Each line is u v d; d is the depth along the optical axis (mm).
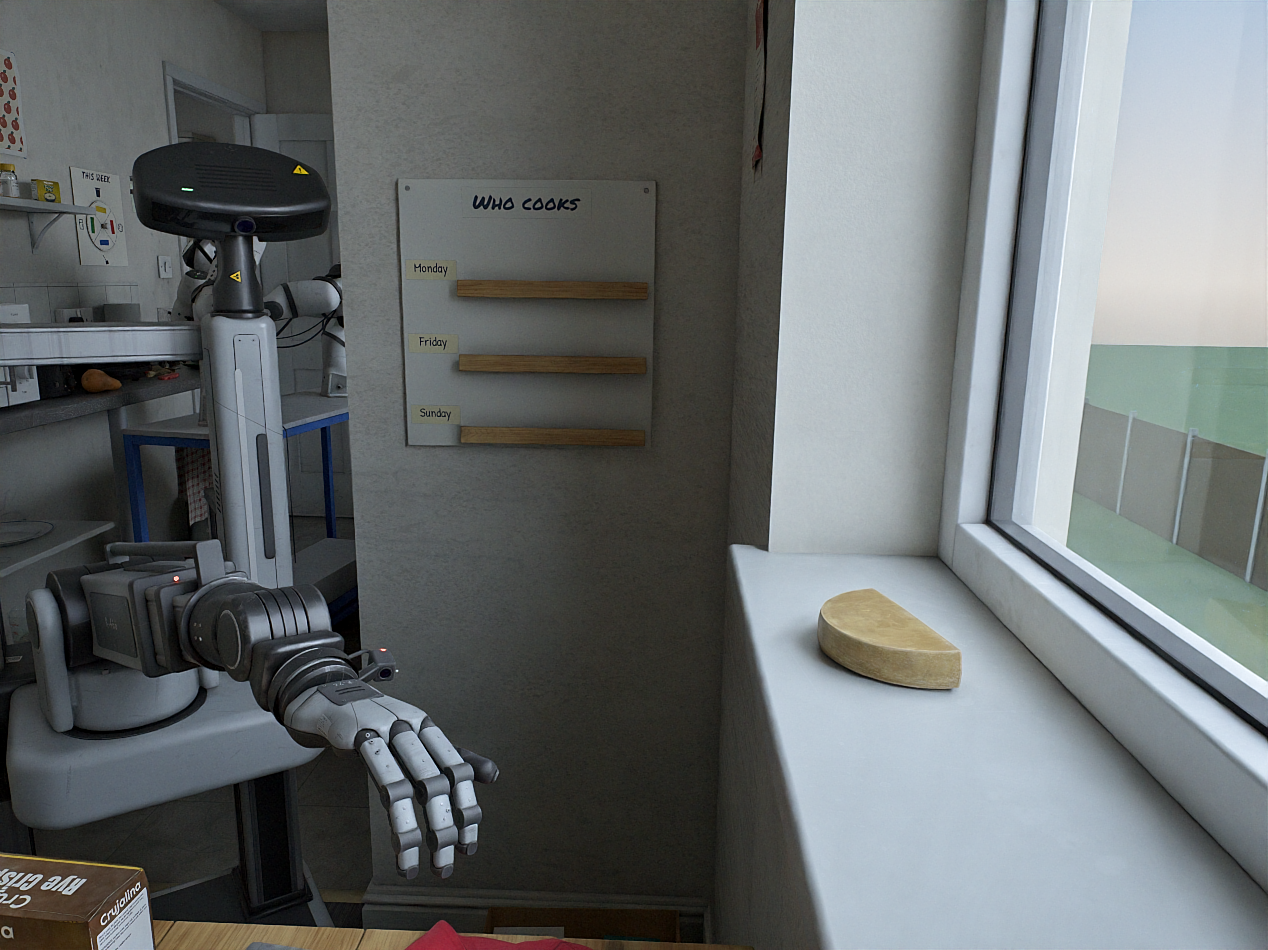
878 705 589
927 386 875
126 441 2503
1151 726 506
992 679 630
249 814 1368
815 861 430
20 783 971
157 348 1184
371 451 1478
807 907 412
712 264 1393
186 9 3643
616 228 1376
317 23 4172
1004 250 798
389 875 1647
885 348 869
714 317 1410
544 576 1512
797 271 857
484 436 1422
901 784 496
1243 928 389
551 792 1598
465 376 1433
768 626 720
